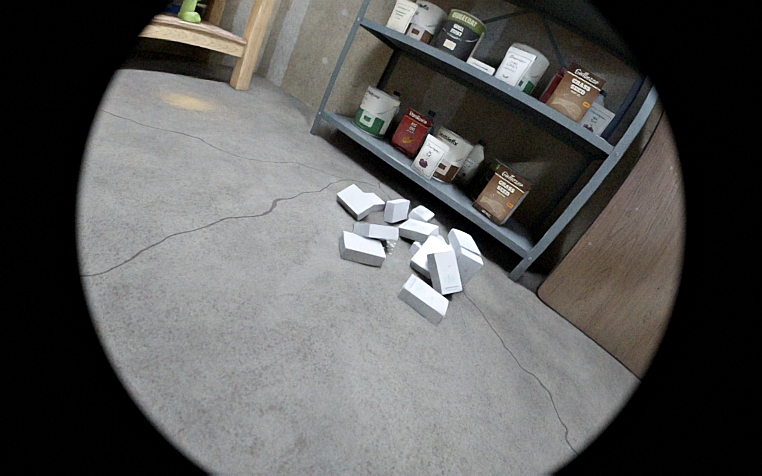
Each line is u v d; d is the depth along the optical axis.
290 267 0.501
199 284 0.380
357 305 0.502
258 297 0.415
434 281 0.646
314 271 0.522
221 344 0.328
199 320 0.337
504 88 0.832
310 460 0.266
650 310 0.763
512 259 1.133
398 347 0.465
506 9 1.081
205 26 1.063
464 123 1.288
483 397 0.452
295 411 0.305
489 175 1.114
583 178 1.086
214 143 0.746
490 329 0.636
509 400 0.471
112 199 0.409
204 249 0.436
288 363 0.352
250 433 0.262
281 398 0.310
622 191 0.794
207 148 0.705
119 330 0.268
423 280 0.677
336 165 1.061
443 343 0.524
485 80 0.855
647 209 0.762
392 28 1.060
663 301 0.742
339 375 0.372
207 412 0.257
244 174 0.689
